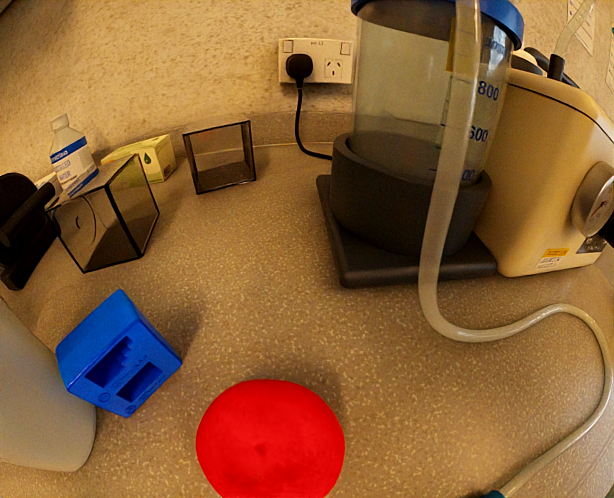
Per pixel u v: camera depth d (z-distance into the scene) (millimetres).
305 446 56
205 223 211
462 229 138
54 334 112
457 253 157
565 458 58
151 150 253
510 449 77
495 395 102
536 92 81
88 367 62
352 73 313
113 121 276
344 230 170
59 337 111
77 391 57
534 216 115
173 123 321
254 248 187
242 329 136
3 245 105
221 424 59
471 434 89
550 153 89
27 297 130
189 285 158
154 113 296
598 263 236
